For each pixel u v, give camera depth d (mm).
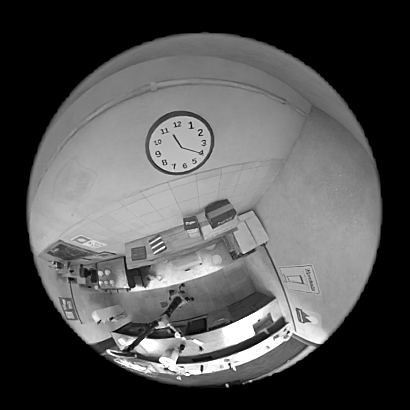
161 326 643
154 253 799
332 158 266
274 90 181
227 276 2120
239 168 571
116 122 172
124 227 634
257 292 1729
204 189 632
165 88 152
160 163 358
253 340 726
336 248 324
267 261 1309
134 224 657
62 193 186
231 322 1048
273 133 399
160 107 200
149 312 1581
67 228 325
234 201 946
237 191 803
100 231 539
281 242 968
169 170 404
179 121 248
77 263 847
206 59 86
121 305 1533
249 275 2095
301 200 622
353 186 169
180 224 946
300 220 672
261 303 1239
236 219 817
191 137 313
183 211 766
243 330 883
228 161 506
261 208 1201
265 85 168
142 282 1248
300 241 697
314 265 526
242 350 566
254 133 384
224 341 789
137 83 103
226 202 757
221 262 1516
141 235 847
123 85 86
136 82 99
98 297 1317
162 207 626
